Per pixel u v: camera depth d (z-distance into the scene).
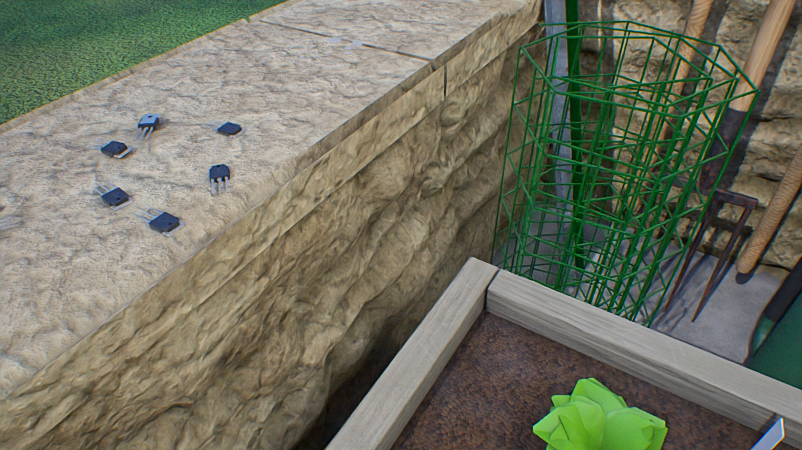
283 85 0.544
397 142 0.590
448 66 0.587
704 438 0.486
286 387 0.578
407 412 0.492
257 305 0.461
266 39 0.644
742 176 1.049
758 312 1.051
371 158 0.509
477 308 0.589
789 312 0.643
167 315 0.347
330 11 0.722
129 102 0.523
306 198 0.439
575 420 0.459
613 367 0.548
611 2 0.993
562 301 0.570
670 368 0.505
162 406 0.397
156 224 0.365
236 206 0.392
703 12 0.834
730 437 0.486
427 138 0.634
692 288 1.105
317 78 0.556
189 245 0.360
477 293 0.581
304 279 0.518
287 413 0.590
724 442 0.483
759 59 0.790
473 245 0.977
